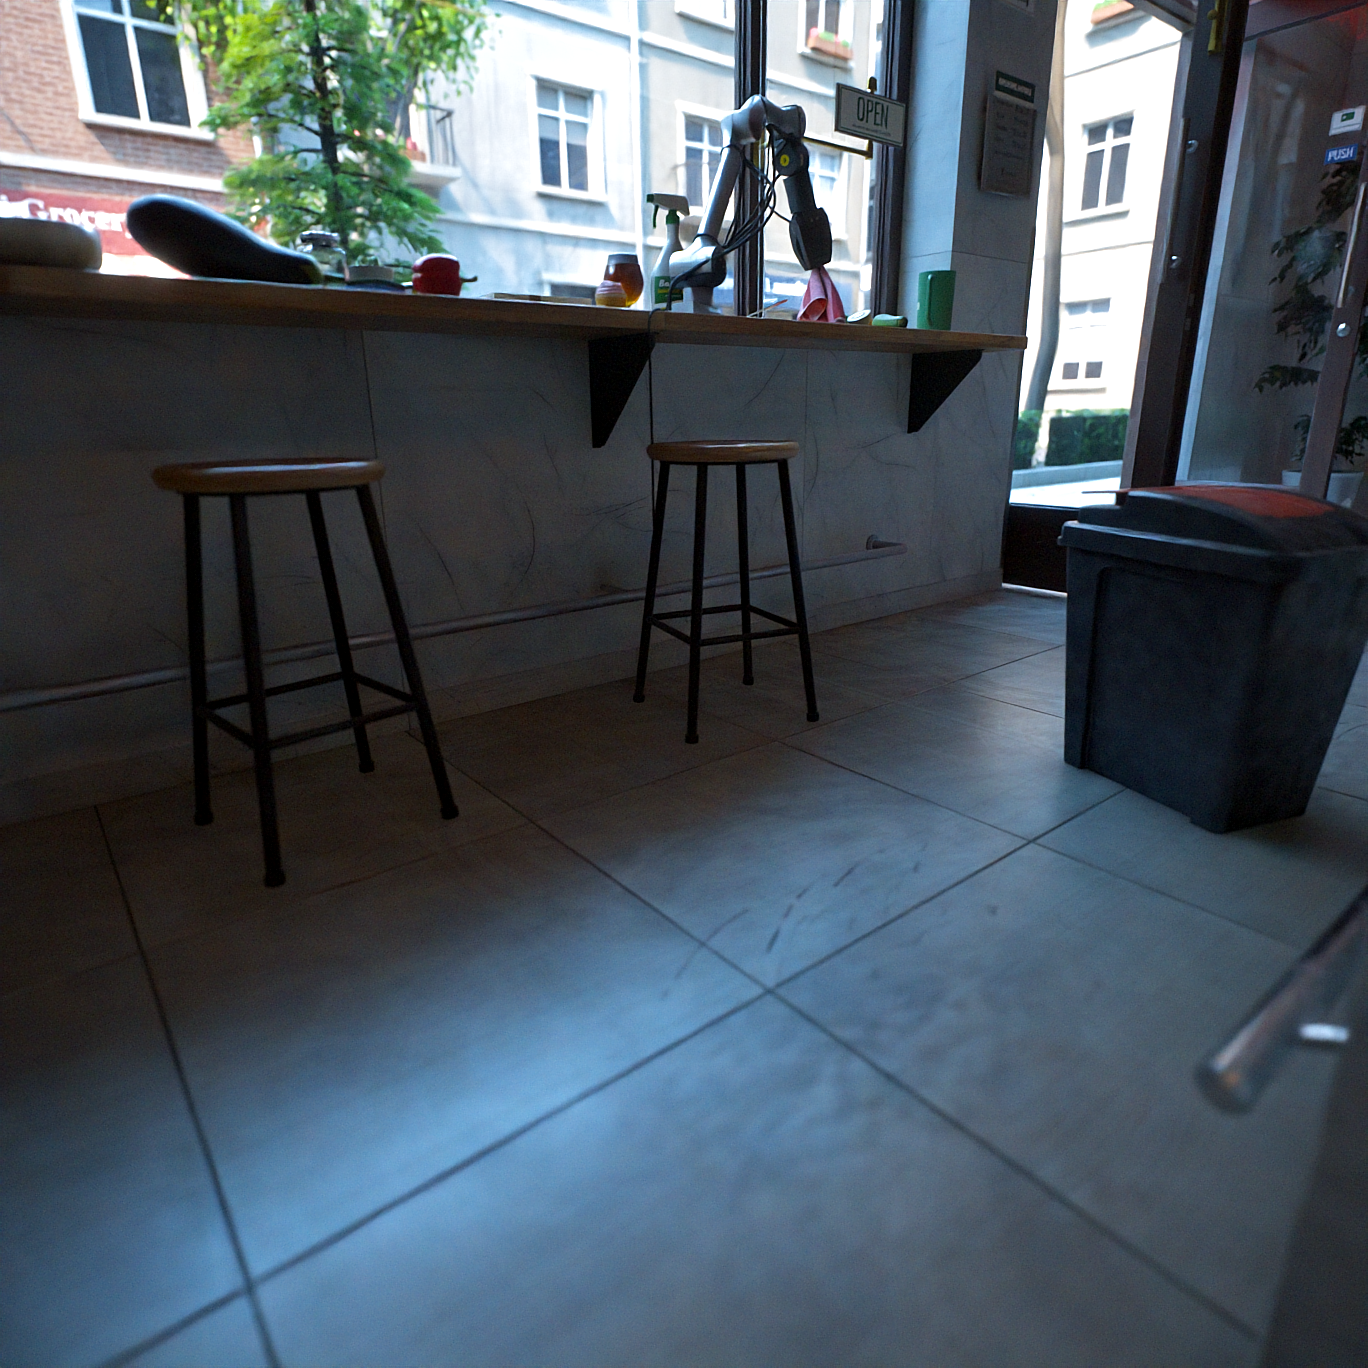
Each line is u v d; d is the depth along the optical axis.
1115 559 1.420
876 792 1.499
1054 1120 0.805
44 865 1.300
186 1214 0.725
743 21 2.198
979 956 1.047
